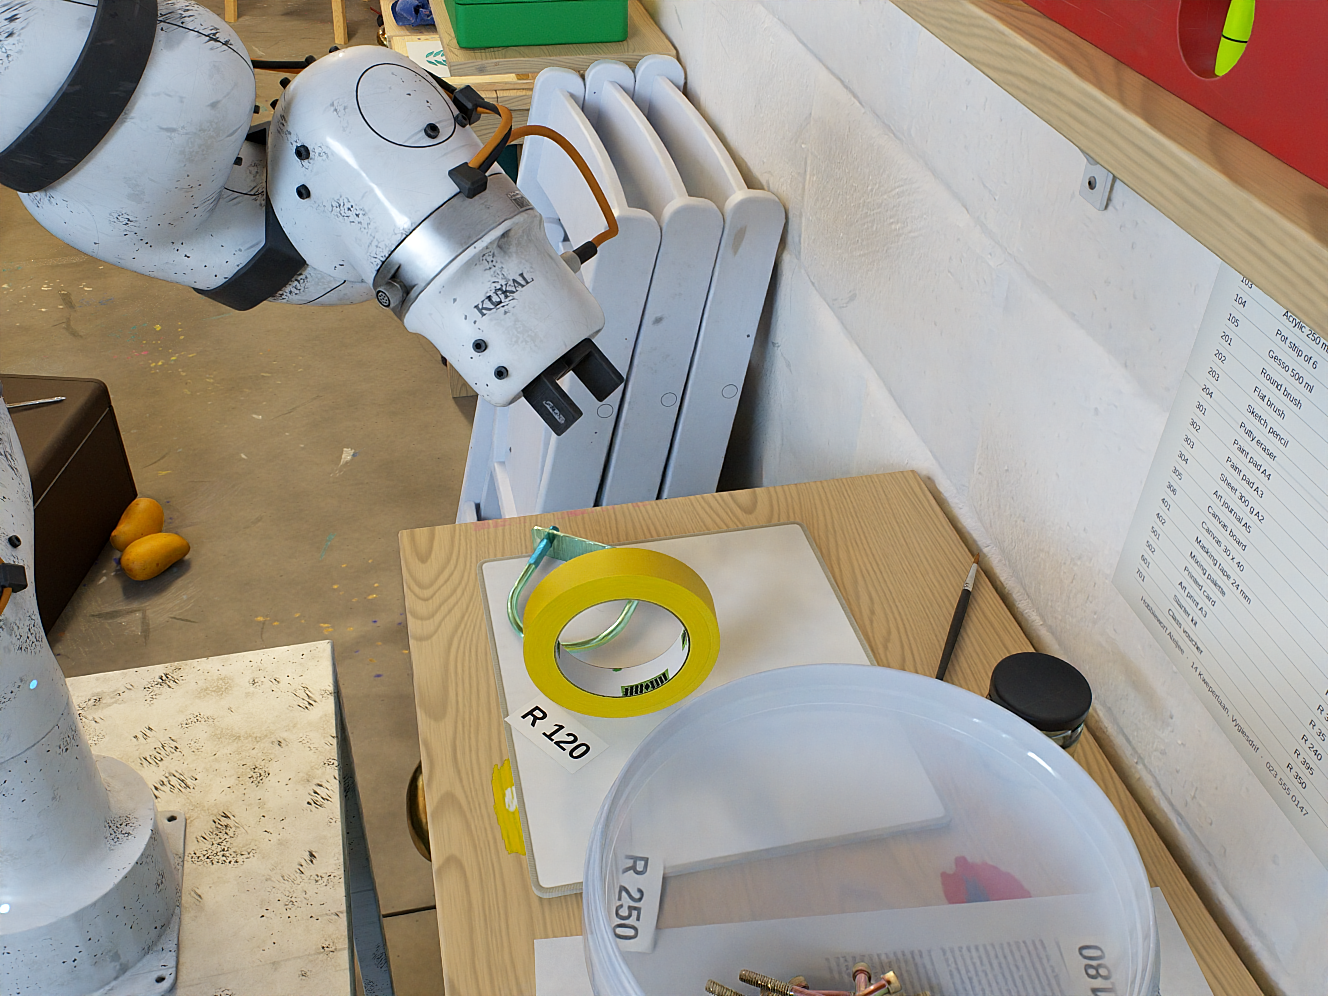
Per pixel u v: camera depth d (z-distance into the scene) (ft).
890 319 3.379
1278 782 2.007
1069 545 2.597
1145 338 2.257
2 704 1.940
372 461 7.646
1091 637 2.549
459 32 5.131
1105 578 2.474
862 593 2.824
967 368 2.955
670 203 4.044
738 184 4.285
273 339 8.775
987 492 2.945
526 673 2.573
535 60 5.127
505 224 1.702
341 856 2.550
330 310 9.129
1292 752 1.965
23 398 6.647
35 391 6.704
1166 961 2.098
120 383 8.262
